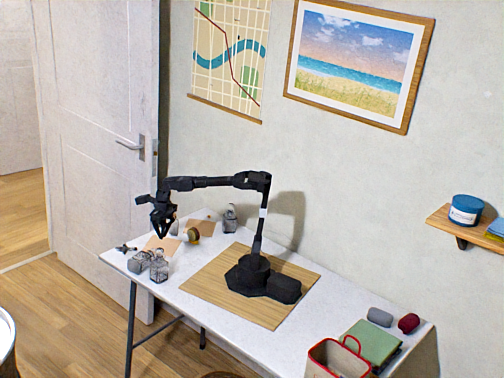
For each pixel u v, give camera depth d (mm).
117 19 2452
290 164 2293
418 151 1925
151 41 2347
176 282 2132
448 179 1889
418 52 1806
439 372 2145
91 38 2614
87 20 2593
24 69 4176
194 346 2932
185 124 2619
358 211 2152
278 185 2368
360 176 2099
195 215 2596
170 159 2763
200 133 2573
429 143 1892
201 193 2694
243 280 2111
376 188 2071
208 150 2574
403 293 2137
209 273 2186
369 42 1898
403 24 1810
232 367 2829
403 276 2114
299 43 2071
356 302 2136
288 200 2358
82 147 2952
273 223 2453
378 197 2078
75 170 3056
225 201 2604
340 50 1974
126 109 2600
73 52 2740
